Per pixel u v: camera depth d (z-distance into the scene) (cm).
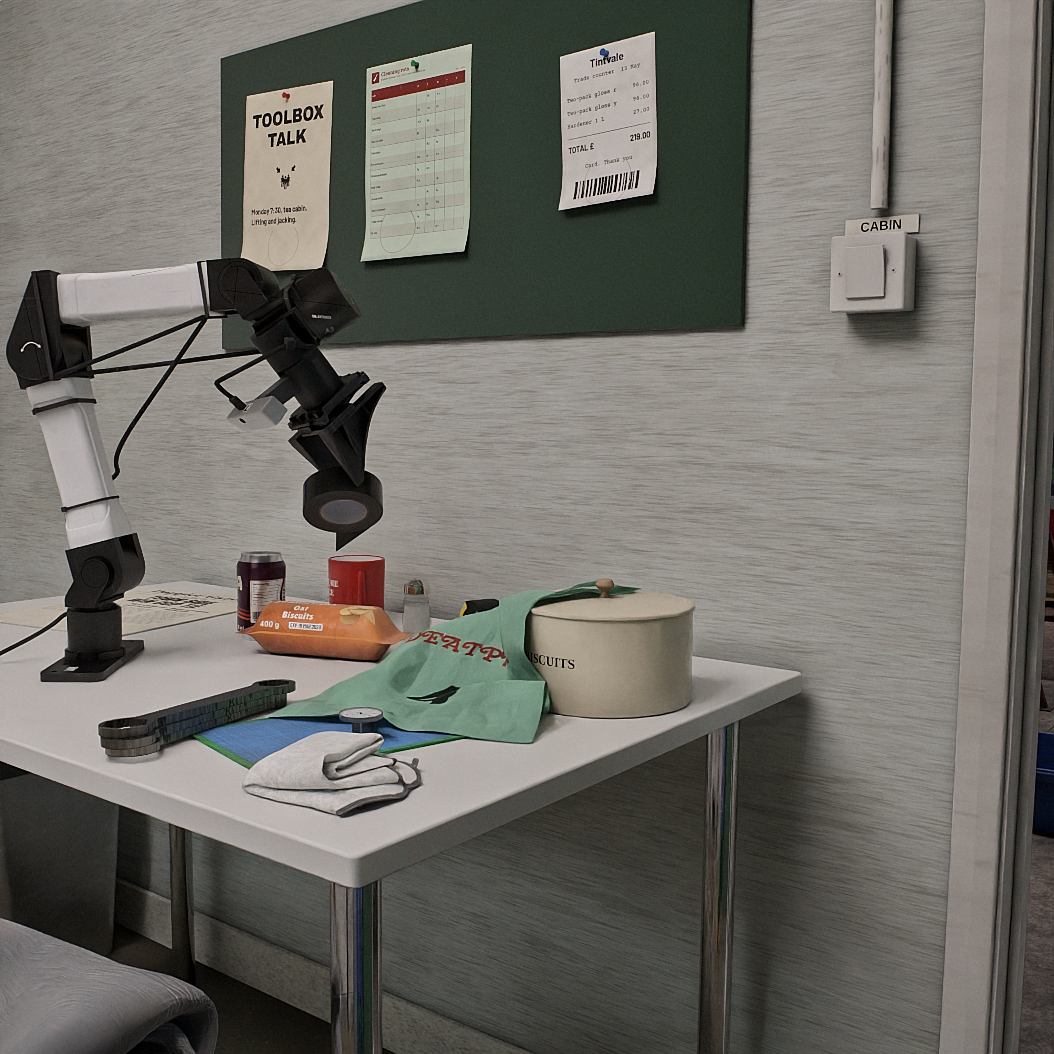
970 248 124.8
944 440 127.8
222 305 129.2
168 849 220.8
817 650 138.4
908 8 127.0
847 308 128.9
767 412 140.4
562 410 158.7
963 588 127.5
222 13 196.4
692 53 142.3
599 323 153.1
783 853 142.7
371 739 95.9
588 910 161.4
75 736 105.8
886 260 125.9
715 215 141.9
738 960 147.5
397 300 174.6
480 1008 174.8
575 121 153.2
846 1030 139.0
